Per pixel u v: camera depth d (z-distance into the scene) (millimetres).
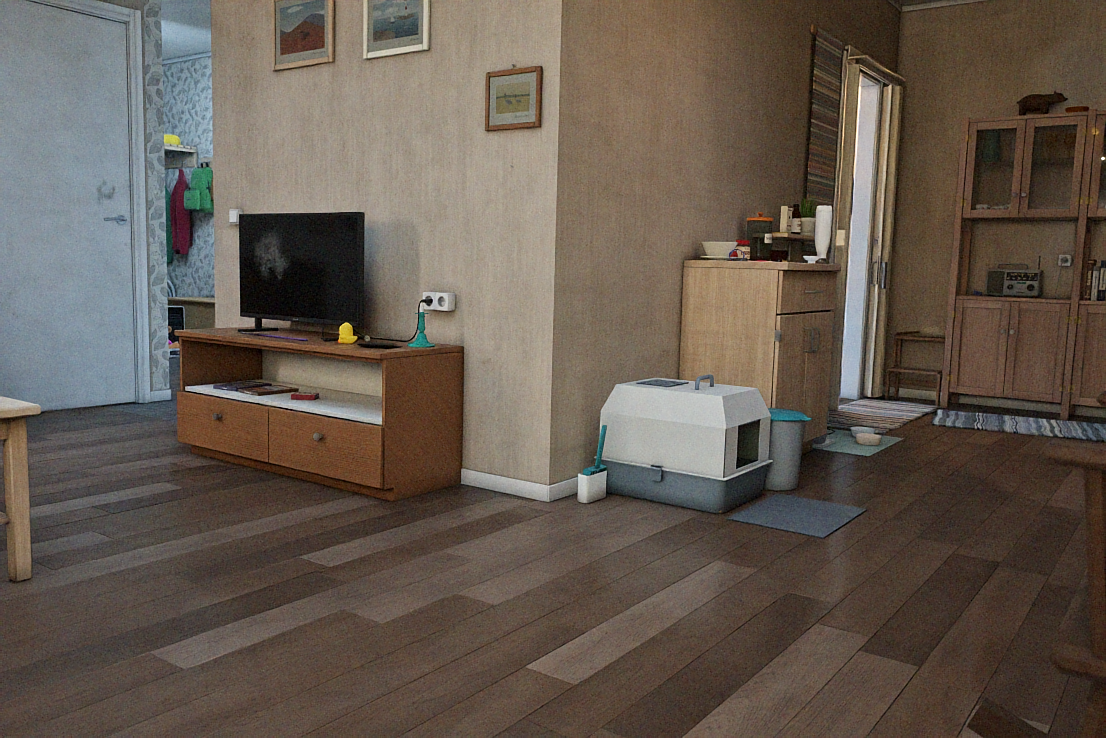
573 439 3319
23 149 4493
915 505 3308
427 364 3245
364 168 3632
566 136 3118
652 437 3234
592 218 3291
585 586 2389
